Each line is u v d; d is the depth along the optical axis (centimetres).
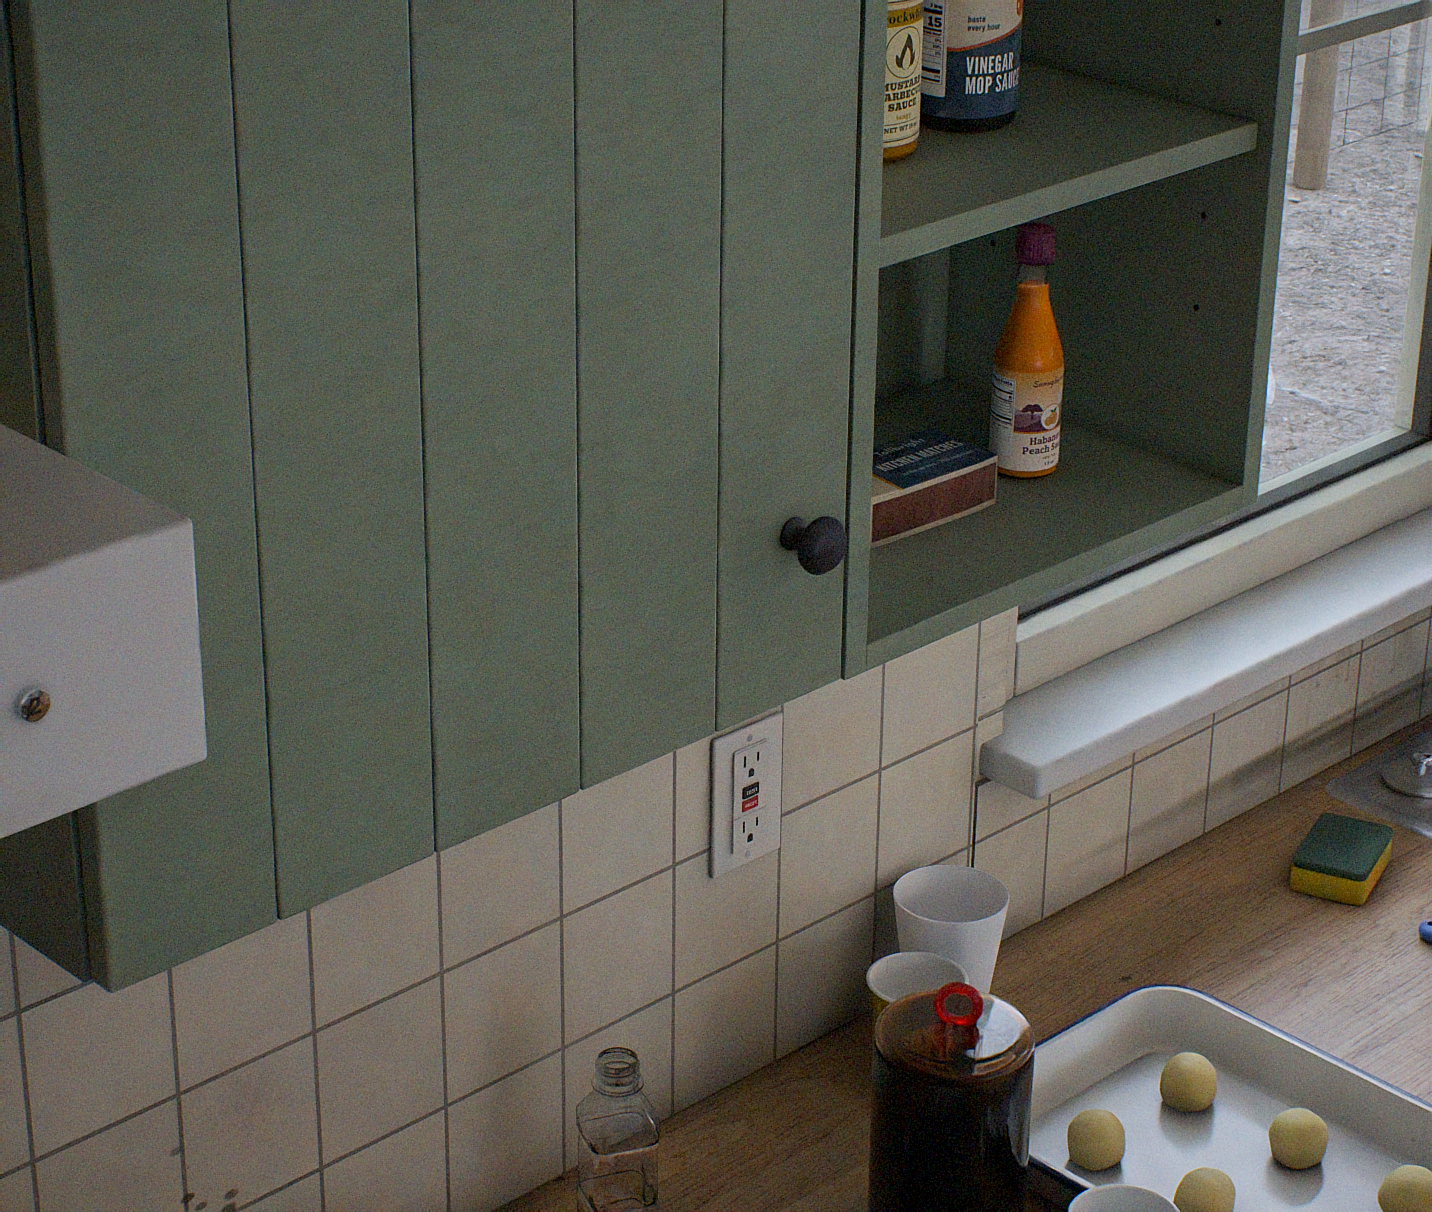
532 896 220.0
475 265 157.8
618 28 159.5
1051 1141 236.1
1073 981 256.8
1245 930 264.4
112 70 139.2
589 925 225.1
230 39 143.4
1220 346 210.1
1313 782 288.2
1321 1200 229.7
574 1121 230.8
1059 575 200.6
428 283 156.0
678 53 163.0
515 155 157.3
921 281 224.5
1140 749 267.6
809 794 238.1
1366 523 289.9
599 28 158.6
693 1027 237.1
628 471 170.1
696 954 234.6
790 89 169.6
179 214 144.2
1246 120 202.7
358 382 154.8
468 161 155.3
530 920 220.6
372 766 163.6
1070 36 211.8
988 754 252.4
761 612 181.4
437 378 158.4
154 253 143.9
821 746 237.3
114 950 155.3
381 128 150.8
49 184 138.8
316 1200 214.3
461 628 165.0
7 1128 193.2
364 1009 211.8
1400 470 292.2
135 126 141.0
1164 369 214.2
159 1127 202.1
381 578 159.9
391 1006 213.5
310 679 158.7
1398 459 294.6
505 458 163.4
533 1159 228.9
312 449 154.1
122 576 130.5
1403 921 266.0
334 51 147.5
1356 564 285.2
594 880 224.0
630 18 159.9
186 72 142.0
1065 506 208.5
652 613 175.0
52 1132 195.9
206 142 144.0
